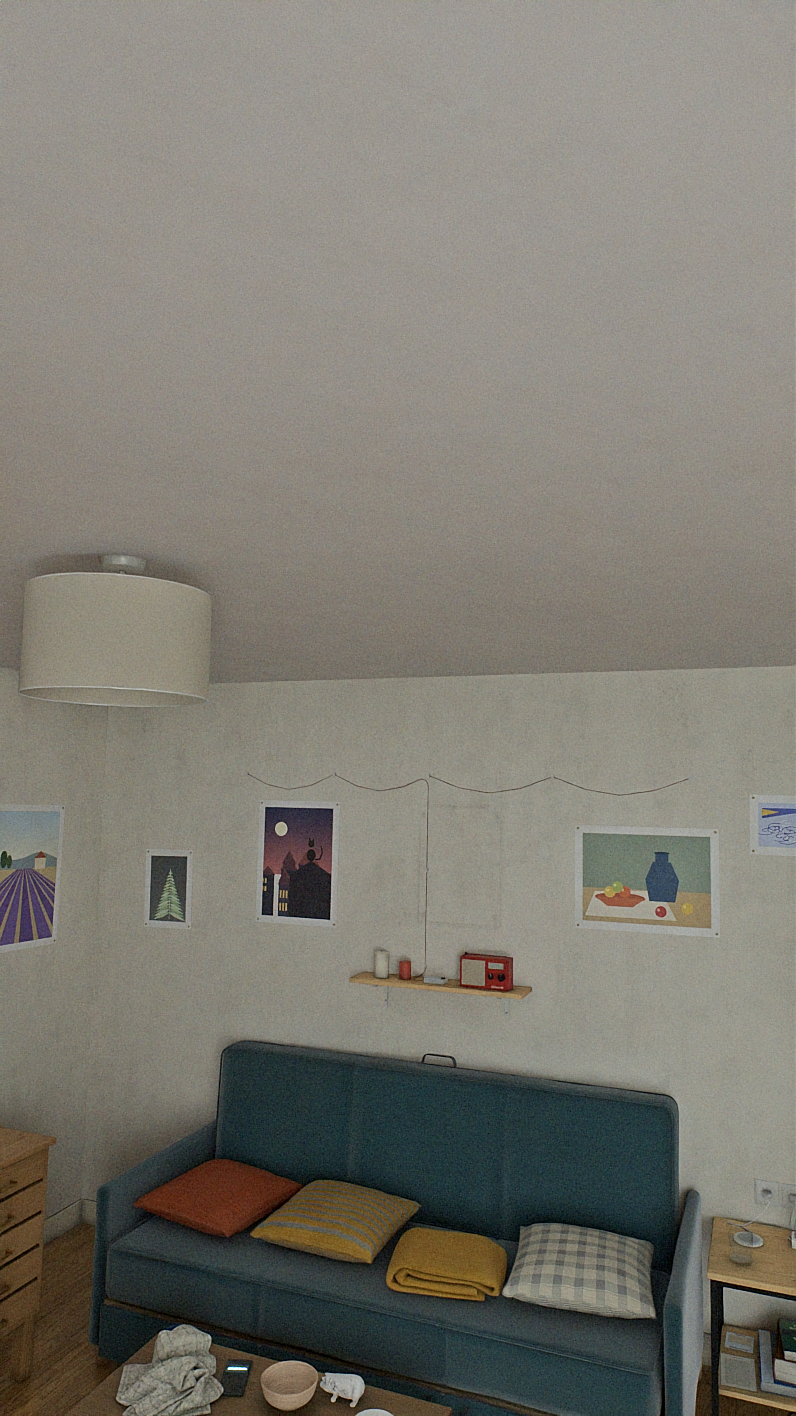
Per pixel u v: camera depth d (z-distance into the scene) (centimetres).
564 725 375.8
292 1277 302.6
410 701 401.1
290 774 418.4
